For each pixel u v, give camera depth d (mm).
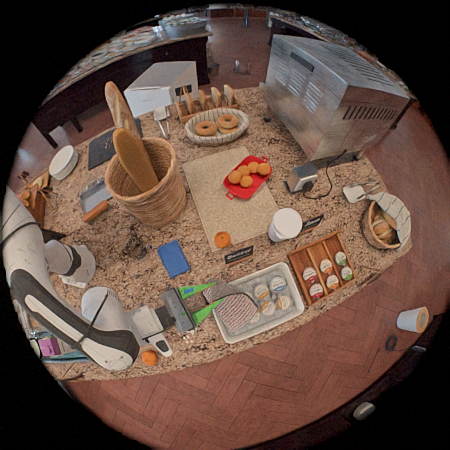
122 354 245
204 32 1568
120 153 324
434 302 1484
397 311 1490
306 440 871
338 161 884
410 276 1606
